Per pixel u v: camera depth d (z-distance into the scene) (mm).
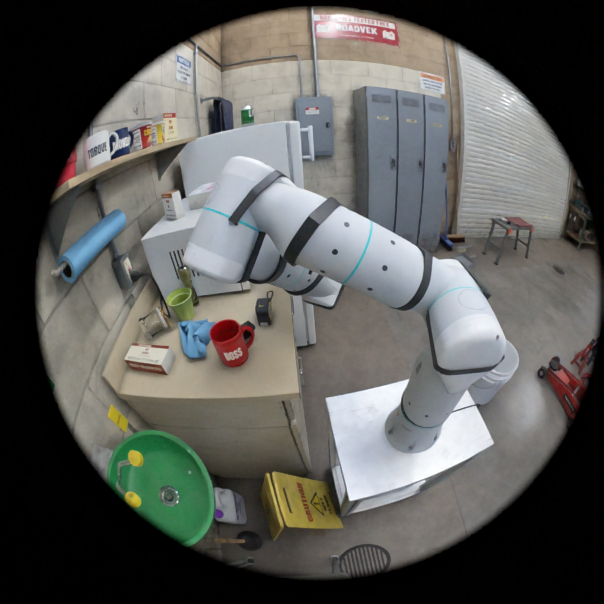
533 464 840
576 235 3214
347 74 1956
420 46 1672
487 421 1220
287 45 1660
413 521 823
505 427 1143
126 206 692
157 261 762
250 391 578
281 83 1957
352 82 2020
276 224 344
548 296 2101
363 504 858
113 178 581
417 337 1876
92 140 317
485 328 293
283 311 806
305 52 1744
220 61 1630
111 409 353
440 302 375
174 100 933
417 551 654
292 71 1882
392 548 706
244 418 648
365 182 2398
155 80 663
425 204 2504
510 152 2489
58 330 341
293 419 720
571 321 1726
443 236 3007
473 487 893
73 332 403
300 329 1742
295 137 1052
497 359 312
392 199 2441
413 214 2561
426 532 745
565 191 2836
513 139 2353
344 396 698
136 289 770
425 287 362
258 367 636
